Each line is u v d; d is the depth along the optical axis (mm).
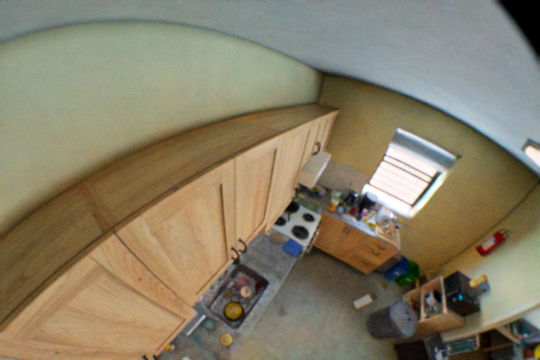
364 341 1635
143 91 384
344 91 1488
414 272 1990
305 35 394
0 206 193
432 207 1498
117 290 298
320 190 2308
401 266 2145
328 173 2317
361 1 128
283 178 929
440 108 835
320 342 1701
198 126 634
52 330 179
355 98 1463
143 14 212
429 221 1606
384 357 1438
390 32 192
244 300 1461
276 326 1876
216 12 262
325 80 1531
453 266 1452
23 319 126
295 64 942
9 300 126
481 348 973
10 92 125
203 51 442
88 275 220
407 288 2085
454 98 392
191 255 498
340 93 1531
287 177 992
